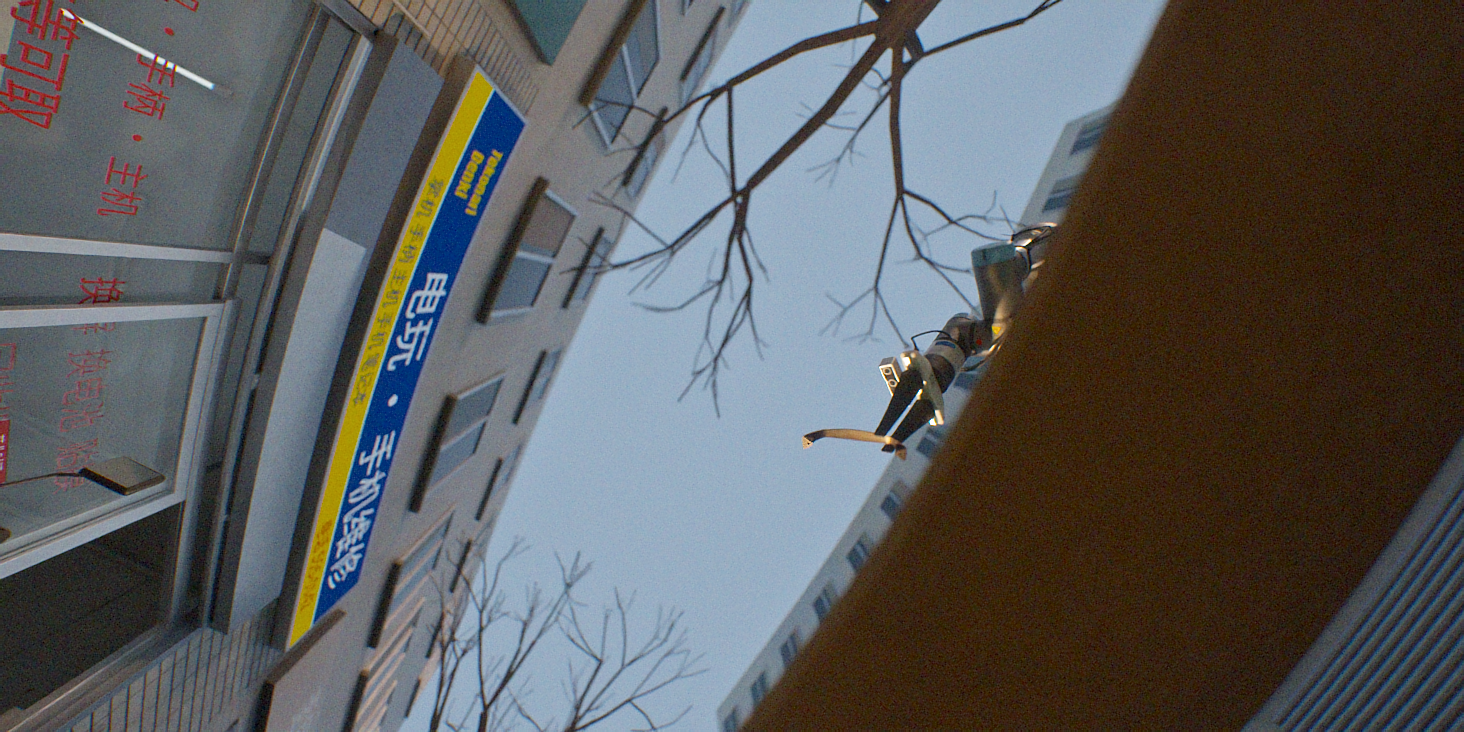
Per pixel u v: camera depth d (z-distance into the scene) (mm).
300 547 2198
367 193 1584
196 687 1776
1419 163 193
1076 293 180
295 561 2212
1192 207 179
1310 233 192
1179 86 165
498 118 2229
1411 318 220
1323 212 191
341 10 1167
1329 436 231
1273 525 242
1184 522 225
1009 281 497
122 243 973
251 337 1440
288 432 1712
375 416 2428
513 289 4165
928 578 204
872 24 1894
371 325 2022
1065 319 182
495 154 2407
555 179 3816
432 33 1582
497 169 2523
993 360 194
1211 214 181
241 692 2173
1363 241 199
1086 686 248
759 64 2461
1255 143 176
